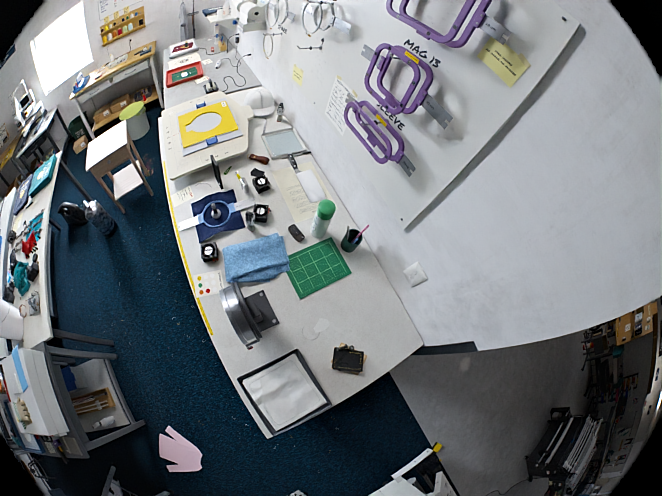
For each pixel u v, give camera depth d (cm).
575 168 25.4
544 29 14.6
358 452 141.7
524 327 47.8
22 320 47.0
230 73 141.7
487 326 60.9
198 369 144.9
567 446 94.5
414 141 60.9
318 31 68.6
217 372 147.7
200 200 98.1
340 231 107.3
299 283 94.5
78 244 147.6
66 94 118.8
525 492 113.4
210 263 89.9
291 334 86.7
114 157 123.4
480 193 50.3
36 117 87.1
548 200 34.0
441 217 65.3
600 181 20.6
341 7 52.6
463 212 57.4
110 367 110.8
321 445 140.3
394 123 64.0
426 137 56.6
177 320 154.5
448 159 53.6
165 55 147.2
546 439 139.8
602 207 21.7
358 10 48.7
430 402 167.5
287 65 100.1
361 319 94.2
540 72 22.0
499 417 168.1
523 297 46.7
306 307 91.8
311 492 119.6
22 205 66.3
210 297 85.1
